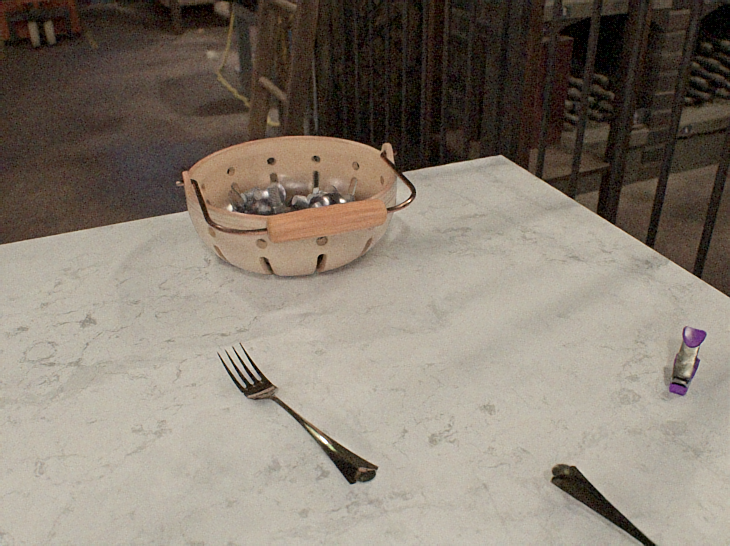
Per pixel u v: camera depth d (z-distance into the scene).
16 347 0.696
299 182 0.935
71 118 3.646
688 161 2.918
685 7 2.529
